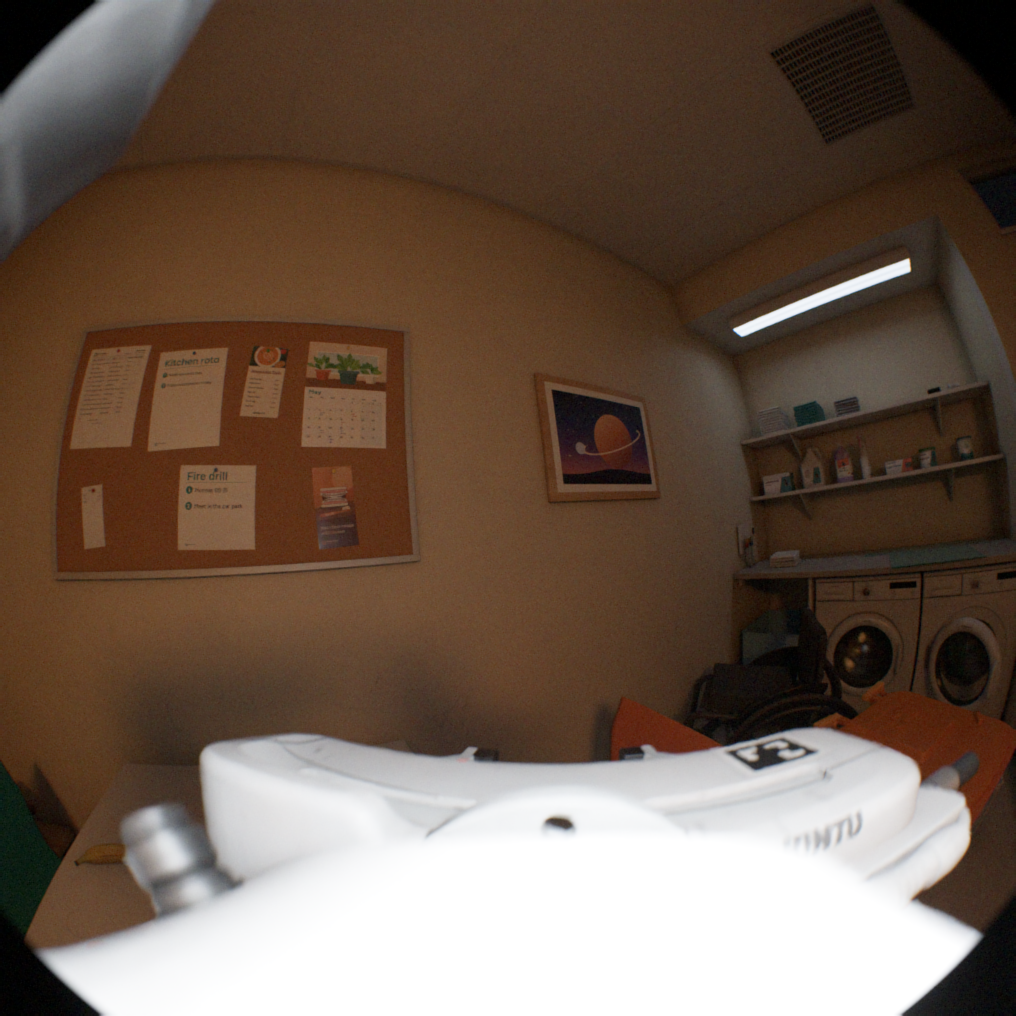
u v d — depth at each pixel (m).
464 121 0.811
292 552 0.771
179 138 0.474
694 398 1.779
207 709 0.606
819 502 1.785
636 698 1.291
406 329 0.977
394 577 0.902
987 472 0.739
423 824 0.058
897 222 0.617
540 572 1.126
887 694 0.500
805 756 0.064
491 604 1.029
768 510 2.121
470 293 1.127
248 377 0.747
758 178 0.920
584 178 1.115
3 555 0.318
